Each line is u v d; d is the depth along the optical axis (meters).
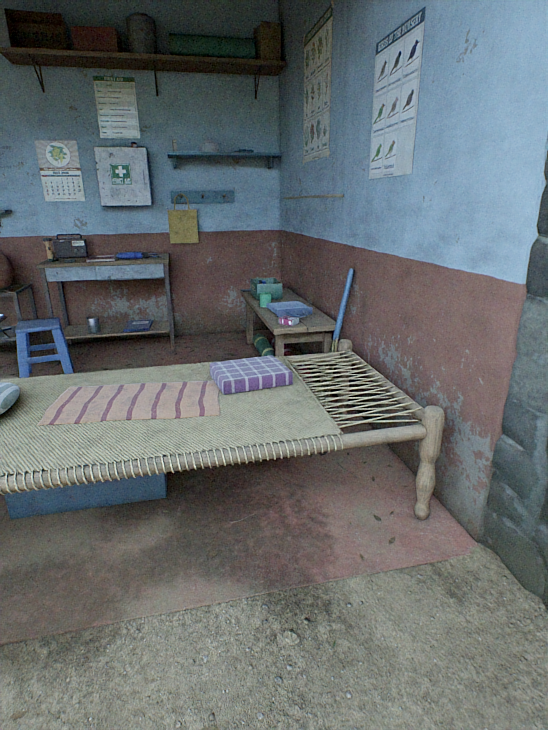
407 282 1.931
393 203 1.991
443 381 1.729
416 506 1.722
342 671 1.178
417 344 1.894
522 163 1.256
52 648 1.252
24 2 3.158
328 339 2.821
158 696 1.125
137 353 3.698
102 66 3.331
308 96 2.985
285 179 3.743
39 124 3.411
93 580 1.469
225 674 1.175
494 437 1.469
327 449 1.518
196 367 2.178
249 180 3.863
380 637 1.269
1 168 3.451
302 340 2.796
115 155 3.441
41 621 1.326
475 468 1.581
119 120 3.511
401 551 1.572
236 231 3.979
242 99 3.649
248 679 1.163
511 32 1.254
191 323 4.163
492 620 1.310
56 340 3.017
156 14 3.343
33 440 1.521
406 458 2.077
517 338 1.353
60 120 3.431
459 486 1.685
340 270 2.692
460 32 1.462
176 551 1.586
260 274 4.151
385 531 1.668
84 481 1.367
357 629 1.294
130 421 1.643
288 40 3.324
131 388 1.938
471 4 1.400
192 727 1.057
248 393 1.875
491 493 1.532
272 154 3.564
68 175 3.558
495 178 1.363
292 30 3.208
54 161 3.506
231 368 1.981
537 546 1.359
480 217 1.444
